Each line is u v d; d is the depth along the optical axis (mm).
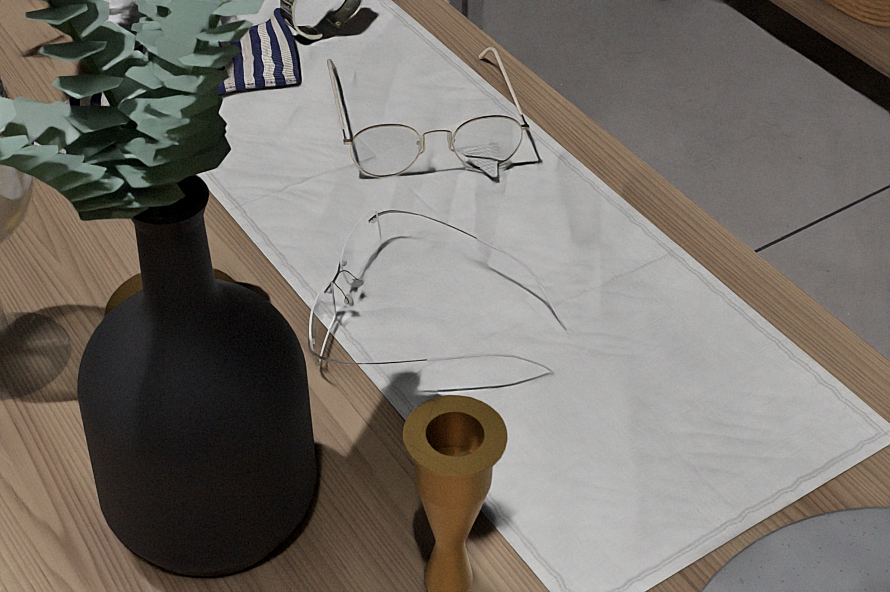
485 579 699
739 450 766
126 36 545
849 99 2340
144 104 536
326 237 891
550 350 820
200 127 508
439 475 522
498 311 844
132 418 609
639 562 709
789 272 2011
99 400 618
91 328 825
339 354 814
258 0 445
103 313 835
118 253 875
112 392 613
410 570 702
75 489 735
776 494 744
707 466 756
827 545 696
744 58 2425
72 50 514
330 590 692
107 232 890
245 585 693
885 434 778
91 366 626
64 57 507
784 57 2431
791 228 2085
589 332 832
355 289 855
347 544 713
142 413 607
